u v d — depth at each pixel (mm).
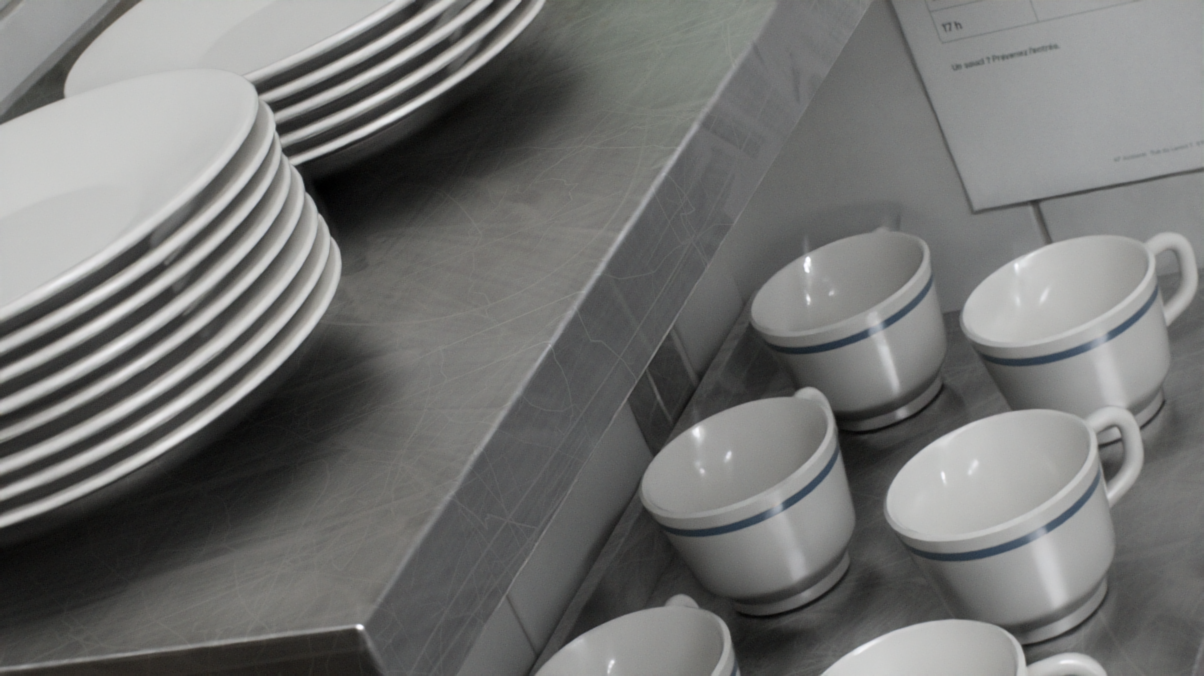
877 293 1295
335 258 718
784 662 1131
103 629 636
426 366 689
